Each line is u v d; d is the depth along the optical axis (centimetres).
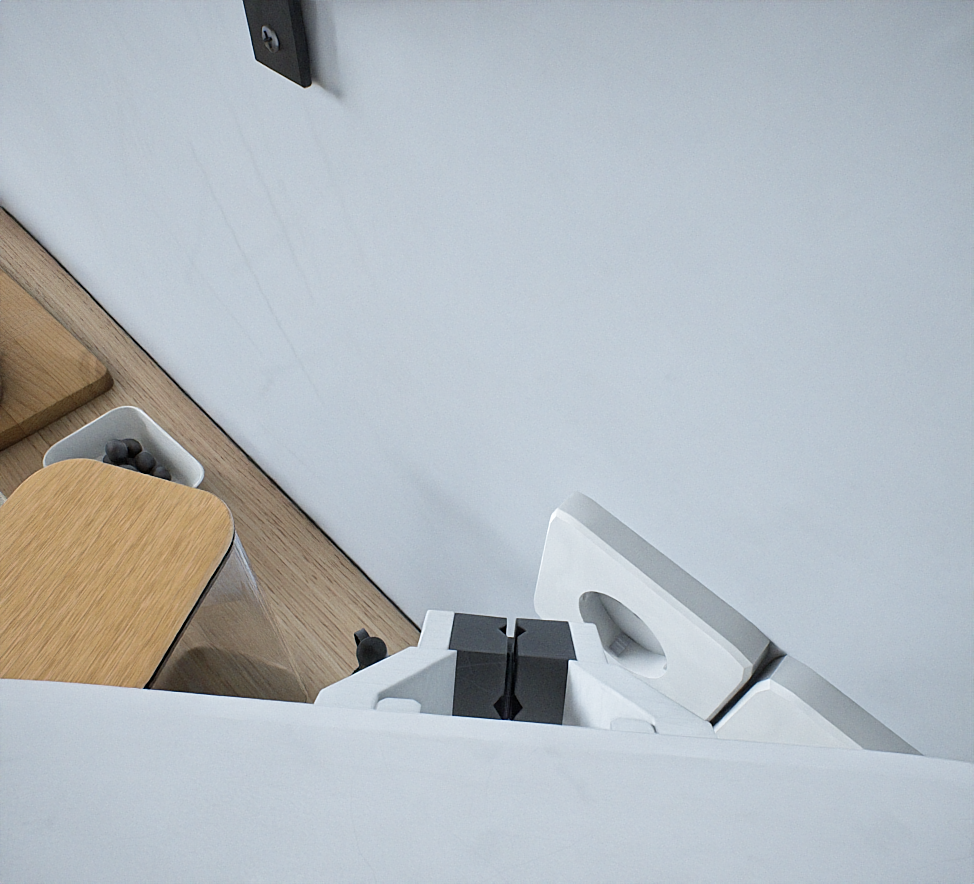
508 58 15.5
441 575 38.8
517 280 19.6
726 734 22.8
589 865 5.3
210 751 6.2
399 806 5.8
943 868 5.7
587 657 10.6
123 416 56.0
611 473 21.4
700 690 22.4
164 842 5.2
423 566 40.3
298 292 31.3
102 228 51.2
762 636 20.3
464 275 21.3
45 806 5.5
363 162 21.9
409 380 28.1
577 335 19.0
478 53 16.1
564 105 15.1
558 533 23.5
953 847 5.9
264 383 43.0
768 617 19.8
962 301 11.5
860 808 6.2
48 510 28.8
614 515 22.6
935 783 6.7
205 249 37.2
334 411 36.6
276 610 48.5
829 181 12.0
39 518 28.5
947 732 17.2
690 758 6.8
